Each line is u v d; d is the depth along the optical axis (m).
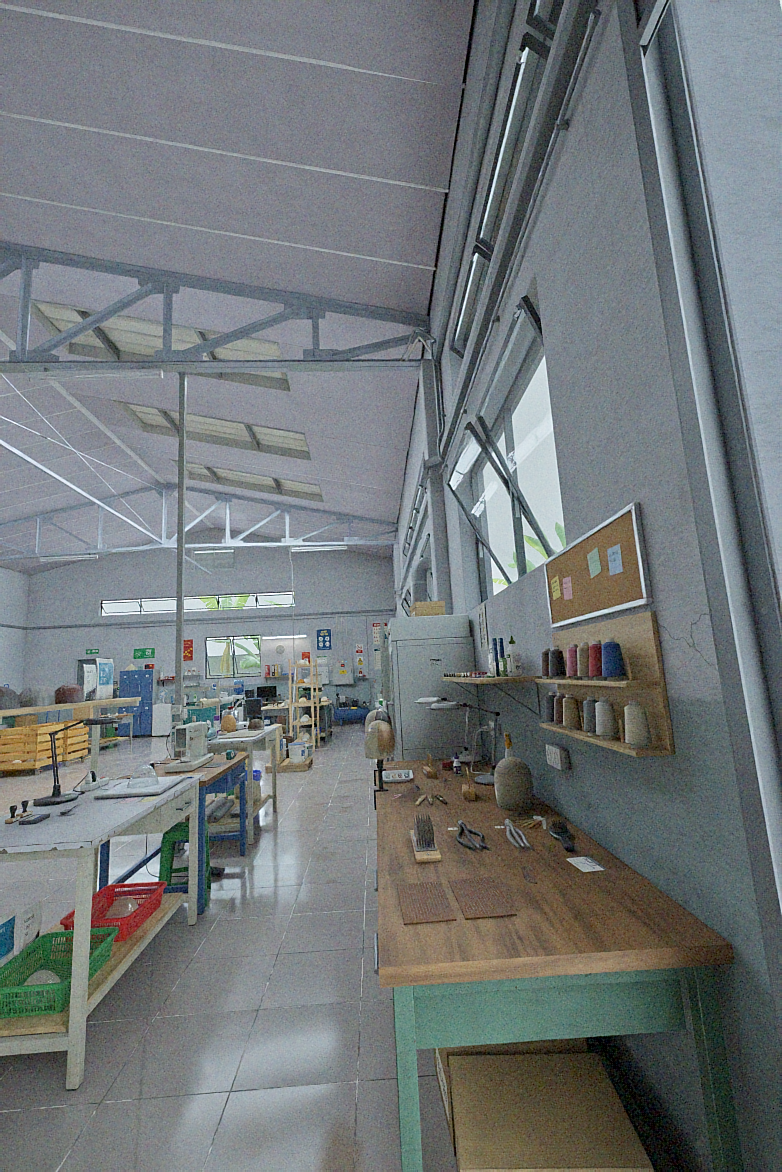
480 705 3.426
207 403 7.515
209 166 3.808
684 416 0.976
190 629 14.739
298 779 6.942
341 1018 2.060
